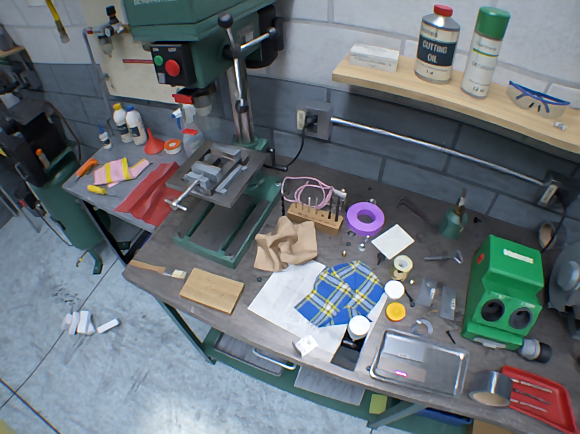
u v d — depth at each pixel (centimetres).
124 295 181.2
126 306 176.2
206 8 48.2
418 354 69.6
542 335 68.5
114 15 93.6
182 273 87.3
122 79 122.7
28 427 126.4
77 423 127.9
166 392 143.2
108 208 112.6
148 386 144.7
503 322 64.9
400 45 75.3
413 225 96.6
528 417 56.4
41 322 165.1
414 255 89.4
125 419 131.4
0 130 109.9
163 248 94.0
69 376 144.0
